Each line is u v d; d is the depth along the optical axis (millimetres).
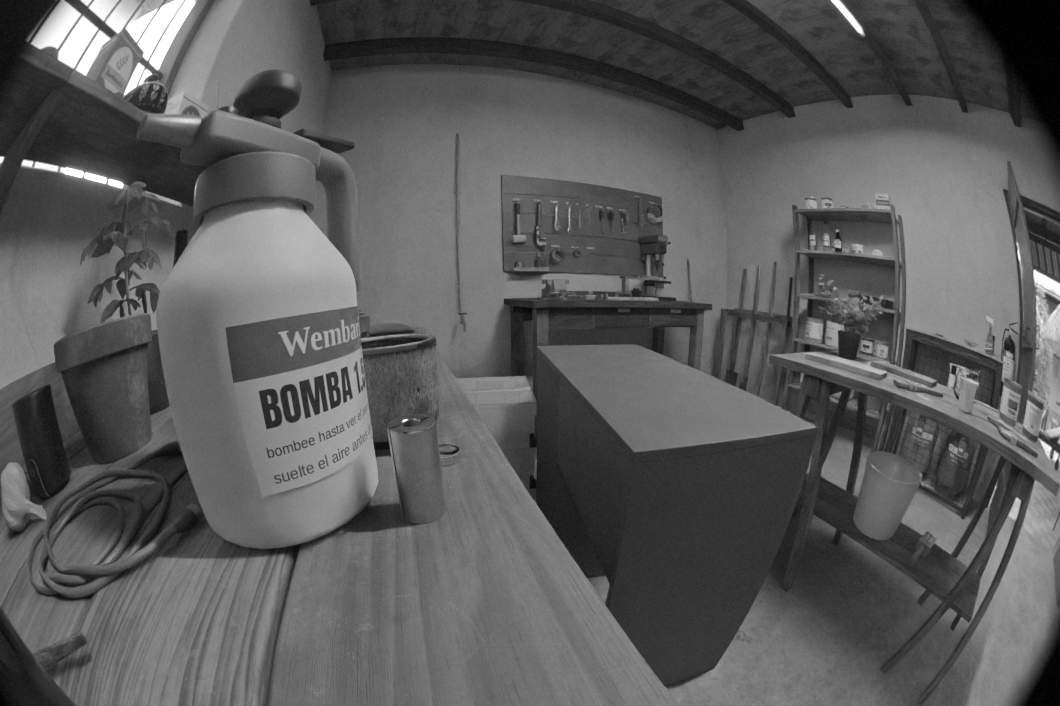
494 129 2296
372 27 1354
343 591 127
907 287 1356
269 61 771
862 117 1142
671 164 2765
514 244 2578
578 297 2543
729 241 3133
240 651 83
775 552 584
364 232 2266
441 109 2138
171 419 330
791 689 539
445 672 95
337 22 1186
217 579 116
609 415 615
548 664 98
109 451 192
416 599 127
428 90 2057
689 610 598
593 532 671
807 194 2066
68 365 135
